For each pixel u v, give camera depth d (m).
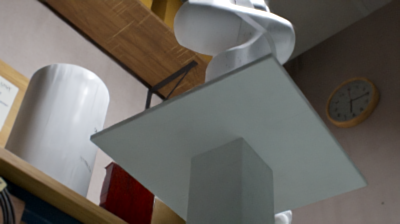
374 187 2.777
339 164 0.934
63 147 1.224
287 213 1.555
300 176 0.962
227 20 1.128
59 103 1.296
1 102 2.083
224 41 1.133
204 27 1.122
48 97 1.306
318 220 2.902
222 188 0.850
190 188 0.891
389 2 3.472
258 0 1.473
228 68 1.029
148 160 0.950
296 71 3.726
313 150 0.911
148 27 2.571
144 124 0.885
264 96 0.829
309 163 0.936
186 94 0.838
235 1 1.237
